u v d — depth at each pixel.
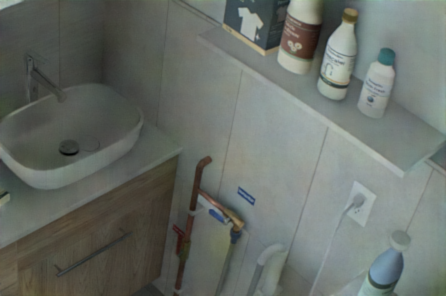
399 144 1.456
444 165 1.515
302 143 1.878
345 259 1.912
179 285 2.620
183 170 2.387
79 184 2.208
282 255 2.049
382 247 1.776
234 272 2.381
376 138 1.471
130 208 2.358
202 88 2.132
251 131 2.030
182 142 2.327
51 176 2.089
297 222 2.022
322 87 1.571
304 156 1.892
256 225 2.186
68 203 2.152
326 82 1.553
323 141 1.812
